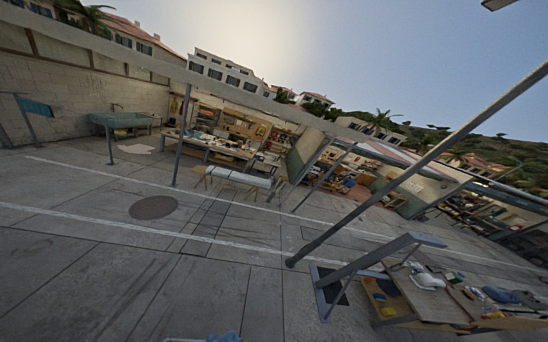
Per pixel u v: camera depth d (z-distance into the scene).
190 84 1.984
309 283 2.107
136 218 2.160
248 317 1.569
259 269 2.061
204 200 2.944
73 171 2.567
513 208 6.021
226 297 1.663
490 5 1.267
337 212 4.205
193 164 4.074
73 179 2.421
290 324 1.628
